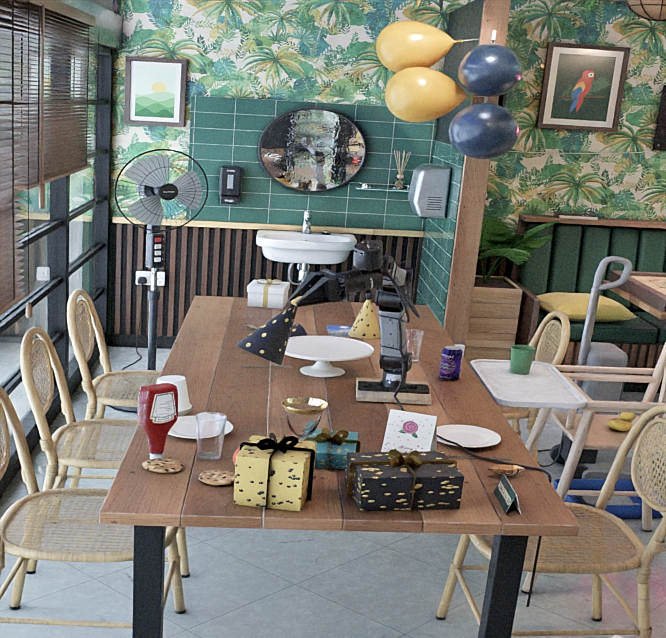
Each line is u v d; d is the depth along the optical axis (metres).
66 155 3.723
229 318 3.656
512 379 3.084
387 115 5.284
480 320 5.259
